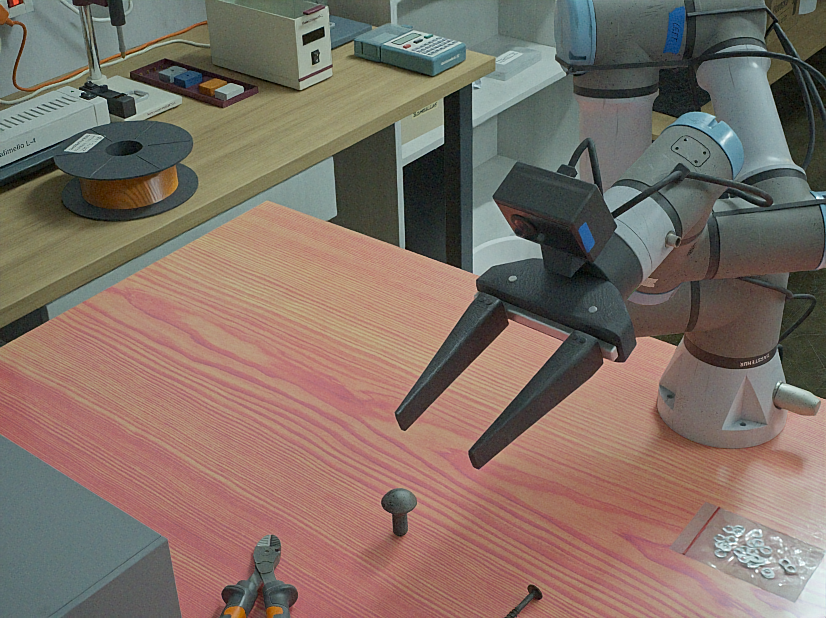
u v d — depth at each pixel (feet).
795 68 3.462
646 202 2.804
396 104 6.791
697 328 3.760
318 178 6.440
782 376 3.949
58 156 5.812
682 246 3.044
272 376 4.328
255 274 4.930
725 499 3.718
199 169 6.160
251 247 5.118
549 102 10.717
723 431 3.889
